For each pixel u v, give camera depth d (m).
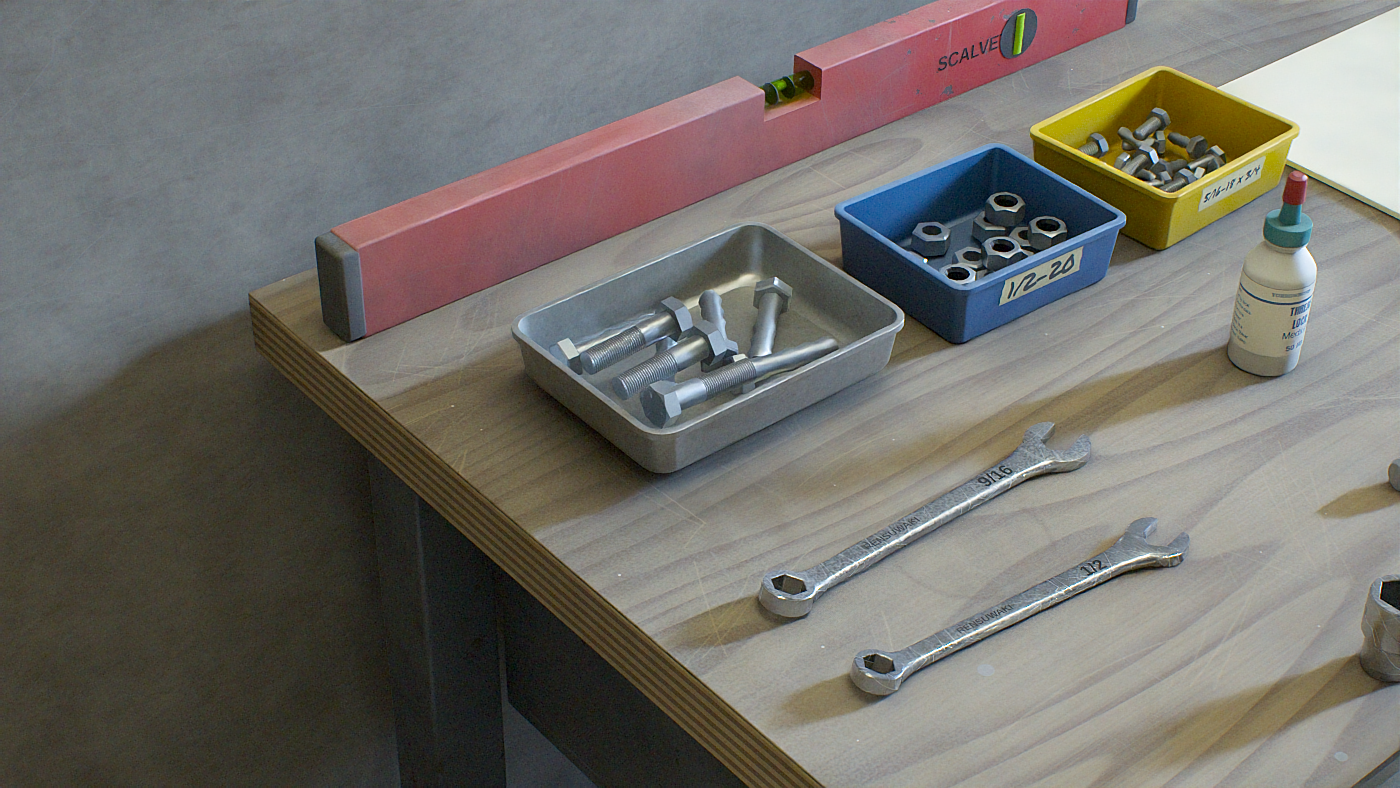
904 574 0.978
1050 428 1.058
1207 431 1.069
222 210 1.144
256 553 1.275
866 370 1.078
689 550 0.990
